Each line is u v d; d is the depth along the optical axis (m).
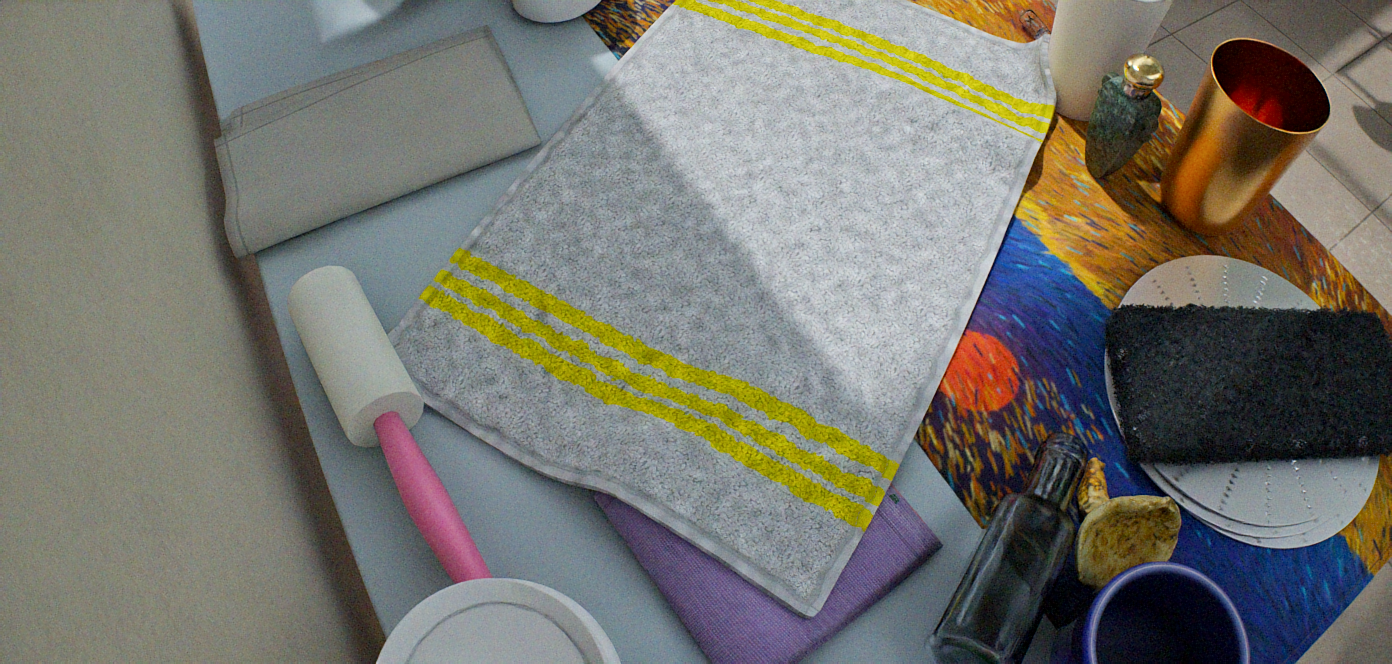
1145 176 0.540
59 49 0.380
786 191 0.542
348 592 0.477
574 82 0.615
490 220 0.544
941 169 0.545
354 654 0.425
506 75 0.614
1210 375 0.426
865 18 0.631
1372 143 1.578
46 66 0.353
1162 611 0.364
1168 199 0.507
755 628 0.382
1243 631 0.315
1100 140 0.515
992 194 0.530
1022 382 0.463
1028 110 0.569
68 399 0.253
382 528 0.438
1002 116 0.569
